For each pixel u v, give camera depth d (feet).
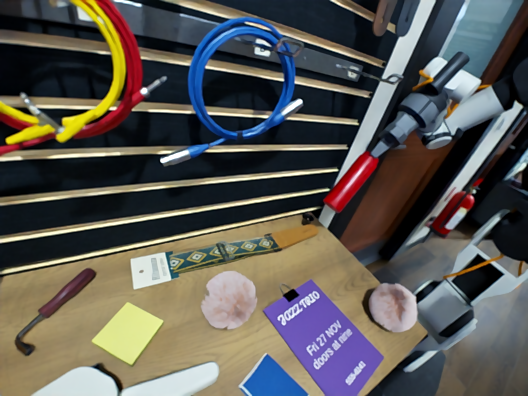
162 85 1.159
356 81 1.787
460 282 2.407
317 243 2.180
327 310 1.601
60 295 1.213
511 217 2.056
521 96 1.823
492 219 2.181
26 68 0.861
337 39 1.502
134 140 1.244
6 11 0.733
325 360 1.324
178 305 1.410
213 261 1.674
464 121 2.253
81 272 1.336
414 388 3.140
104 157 1.214
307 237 2.110
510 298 5.996
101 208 1.368
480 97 2.114
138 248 1.686
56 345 1.081
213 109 1.416
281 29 1.332
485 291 2.083
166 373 1.111
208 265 1.686
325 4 1.323
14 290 1.227
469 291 2.331
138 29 0.966
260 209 2.134
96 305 1.288
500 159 7.773
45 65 0.887
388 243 6.062
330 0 1.322
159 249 1.717
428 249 7.060
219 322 1.243
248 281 1.374
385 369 1.357
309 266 1.922
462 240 7.998
